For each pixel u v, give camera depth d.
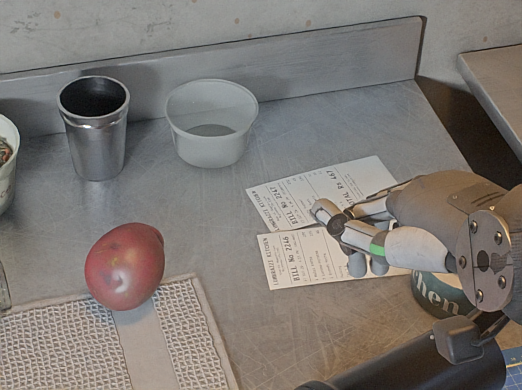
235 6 1.194
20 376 0.977
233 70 1.231
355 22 1.253
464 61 1.309
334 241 1.109
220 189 1.165
